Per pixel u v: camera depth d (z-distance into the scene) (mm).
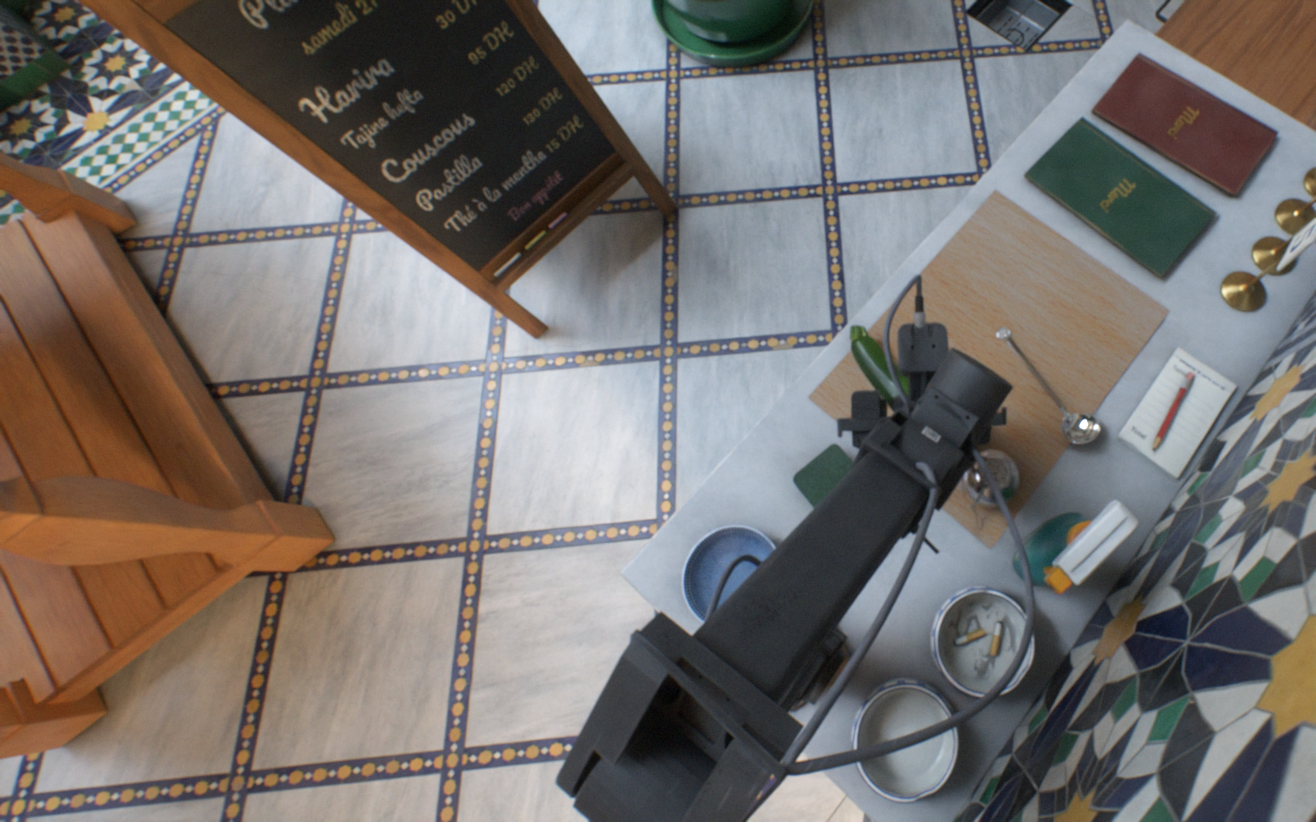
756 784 276
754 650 310
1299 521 439
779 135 1909
